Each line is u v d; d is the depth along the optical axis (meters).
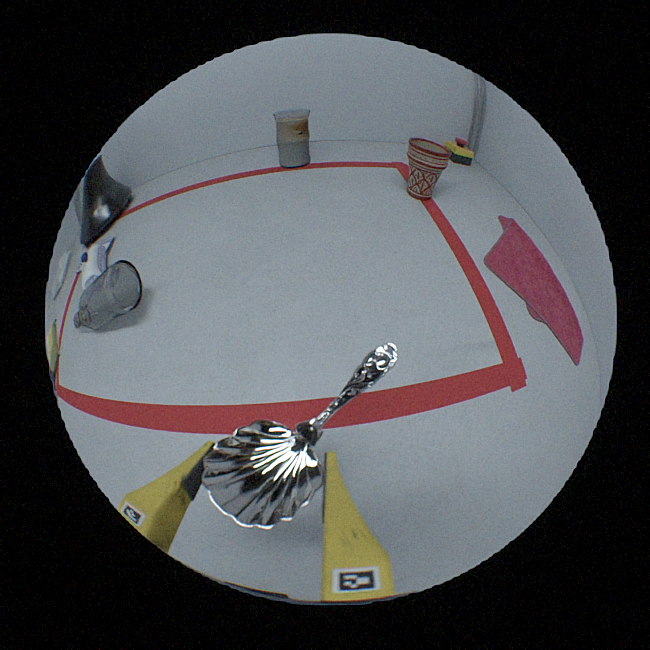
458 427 0.231
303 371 0.265
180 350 0.273
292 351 0.276
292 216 0.397
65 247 0.409
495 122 0.416
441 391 0.252
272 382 0.258
